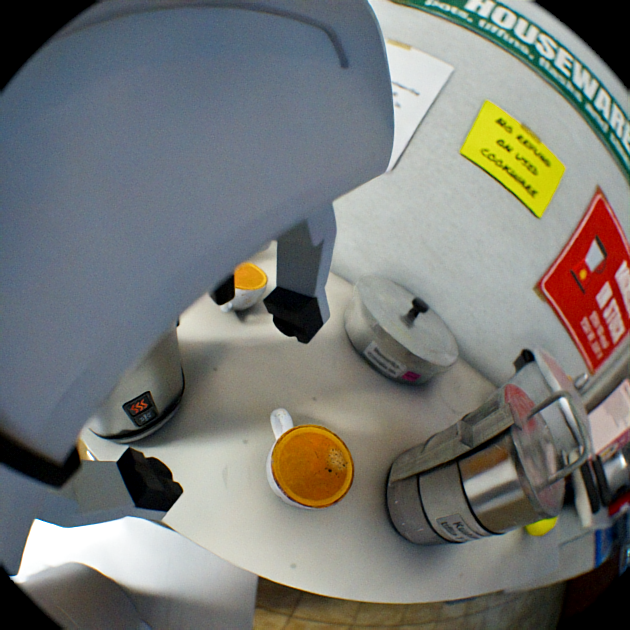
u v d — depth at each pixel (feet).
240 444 0.563
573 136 0.365
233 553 0.338
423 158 0.975
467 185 0.955
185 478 0.430
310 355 0.924
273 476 0.413
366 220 1.309
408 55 0.572
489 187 0.899
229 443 0.552
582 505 0.481
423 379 1.022
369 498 0.574
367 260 1.446
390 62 0.646
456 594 0.303
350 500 0.552
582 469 0.492
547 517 0.180
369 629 1.145
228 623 0.328
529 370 0.972
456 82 0.592
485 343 1.396
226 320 0.866
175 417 0.530
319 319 0.268
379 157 0.198
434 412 0.977
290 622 1.161
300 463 0.462
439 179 1.007
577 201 0.603
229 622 0.334
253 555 0.351
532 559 0.371
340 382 0.885
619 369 0.727
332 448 0.519
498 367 1.435
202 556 0.570
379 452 0.715
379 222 1.286
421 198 1.112
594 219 0.563
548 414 0.714
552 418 0.686
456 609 1.295
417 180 1.062
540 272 0.980
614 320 0.708
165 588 0.358
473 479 0.352
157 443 0.455
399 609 1.465
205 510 0.394
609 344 0.796
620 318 0.658
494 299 1.222
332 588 0.326
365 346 1.015
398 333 0.912
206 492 0.429
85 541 0.304
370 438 0.746
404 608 1.477
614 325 0.719
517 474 0.262
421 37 0.443
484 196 0.942
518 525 0.233
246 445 0.569
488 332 1.348
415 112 0.815
